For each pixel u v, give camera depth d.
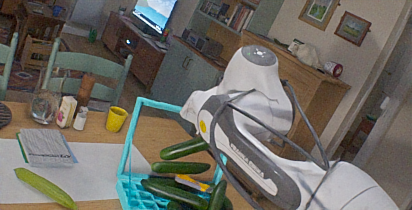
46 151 0.967
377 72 2.703
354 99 2.708
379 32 2.601
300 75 2.559
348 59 2.774
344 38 2.788
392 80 6.649
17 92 2.693
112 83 3.826
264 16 3.204
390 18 2.541
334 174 0.503
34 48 3.058
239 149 0.572
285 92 0.681
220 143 0.610
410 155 3.451
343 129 2.858
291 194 0.505
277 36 3.290
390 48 2.640
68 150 1.030
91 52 4.457
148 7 4.421
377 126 3.563
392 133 3.624
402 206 3.424
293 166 0.526
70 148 1.069
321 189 0.494
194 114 0.848
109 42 4.623
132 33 4.538
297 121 2.538
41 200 0.806
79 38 4.775
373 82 2.739
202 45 3.457
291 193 0.505
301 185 0.505
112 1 4.952
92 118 1.311
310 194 0.499
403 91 3.396
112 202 0.936
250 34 2.910
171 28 4.361
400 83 3.426
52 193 0.812
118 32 4.484
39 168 0.910
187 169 1.085
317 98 2.521
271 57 0.670
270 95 0.651
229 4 3.734
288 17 3.222
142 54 4.020
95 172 1.022
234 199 1.240
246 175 0.574
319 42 2.975
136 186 1.027
